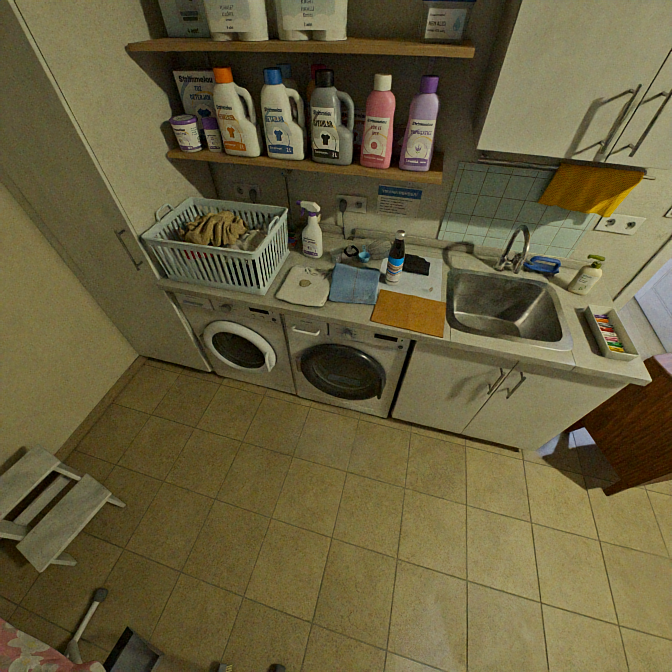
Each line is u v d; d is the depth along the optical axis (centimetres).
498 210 138.1
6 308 133.4
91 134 100.1
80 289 165.0
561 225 135.3
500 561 141.6
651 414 128.6
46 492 144.1
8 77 88.0
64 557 137.0
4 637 62.9
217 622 127.8
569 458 173.2
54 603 131.1
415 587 135.6
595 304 130.5
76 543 146.5
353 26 106.0
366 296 133.5
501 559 142.1
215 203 147.5
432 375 140.5
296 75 121.4
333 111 104.2
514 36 76.5
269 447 179.0
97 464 172.3
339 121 107.8
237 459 174.4
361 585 136.3
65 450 173.0
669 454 122.8
